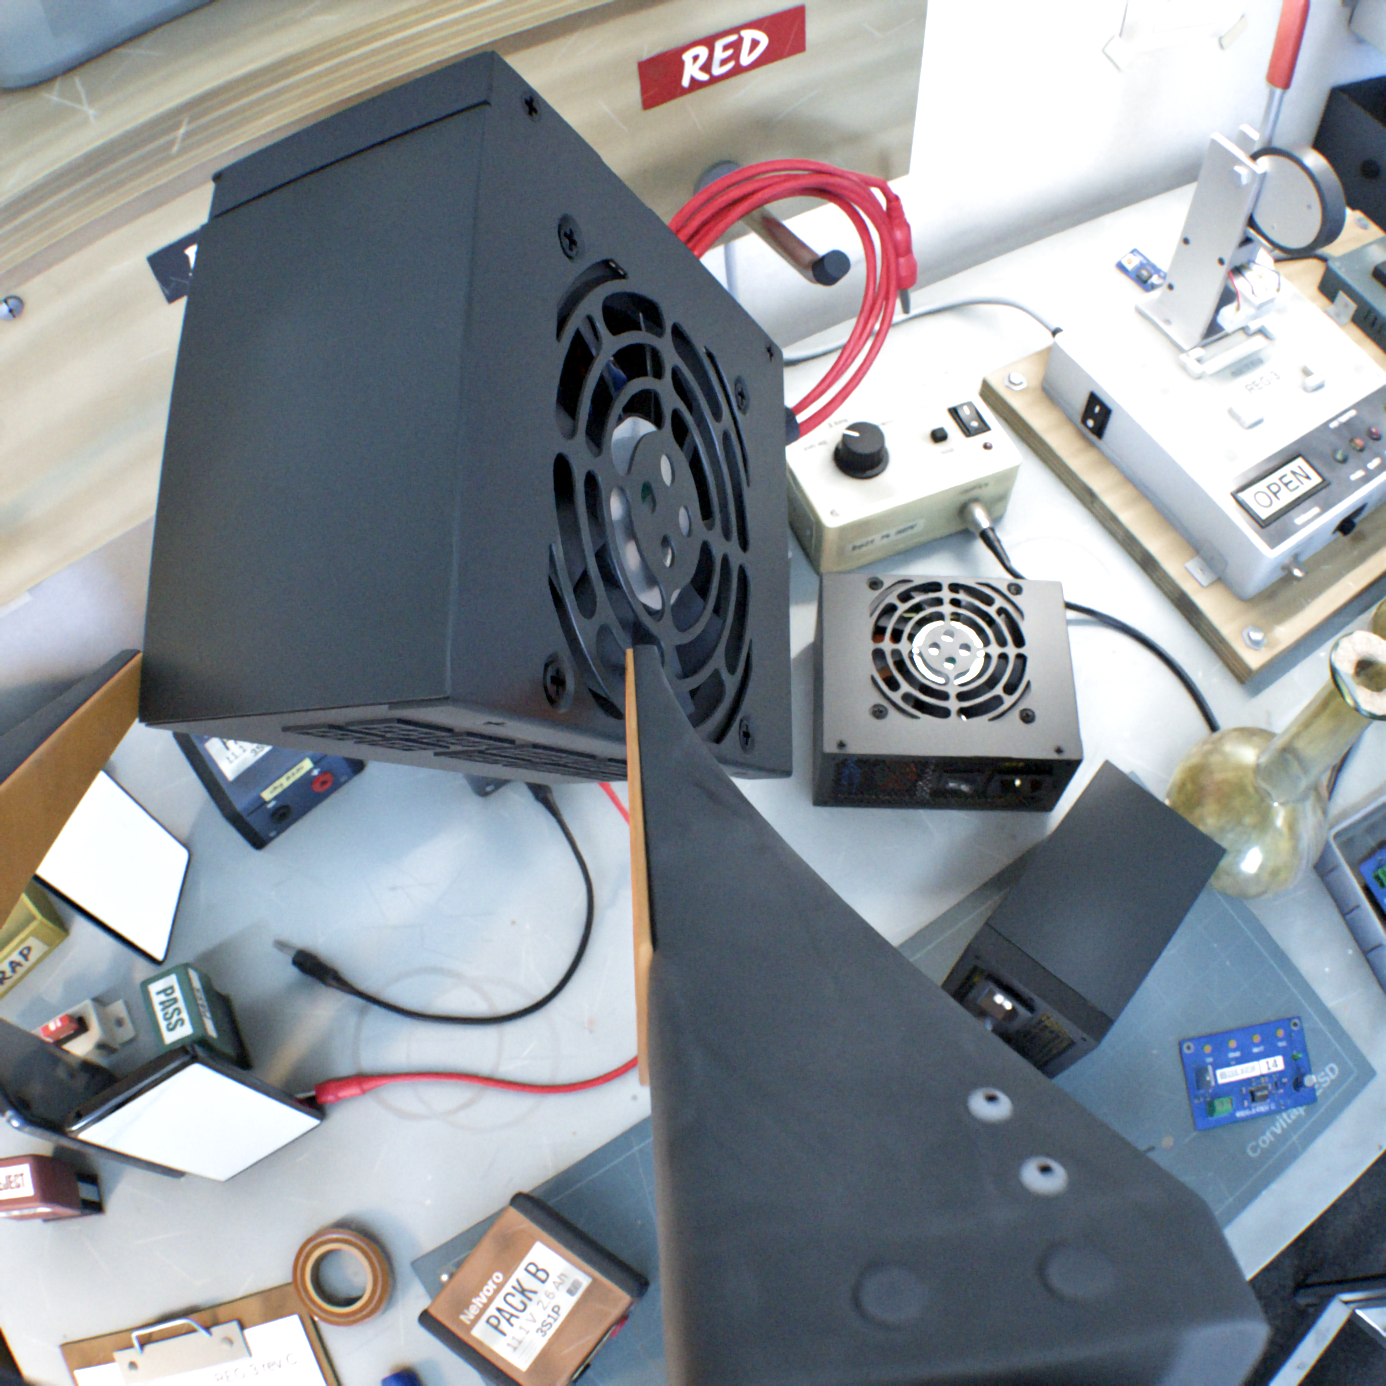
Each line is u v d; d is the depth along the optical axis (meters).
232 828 0.588
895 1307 0.061
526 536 0.160
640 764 0.138
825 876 0.568
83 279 0.243
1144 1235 0.066
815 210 0.679
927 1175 0.072
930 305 0.747
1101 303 0.759
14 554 0.293
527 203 0.164
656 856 0.115
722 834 0.119
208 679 0.161
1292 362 0.648
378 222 0.160
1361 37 0.774
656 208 0.334
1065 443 0.674
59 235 0.224
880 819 0.582
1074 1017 0.405
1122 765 0.591
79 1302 0.463
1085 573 0.650
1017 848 0.572
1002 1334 0.059
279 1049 0.531
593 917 0.555
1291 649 0.622
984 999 0.448
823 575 0.576
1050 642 0.554
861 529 0.617
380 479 0.151
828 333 0.746
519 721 0.157
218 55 0.226
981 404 0.645
